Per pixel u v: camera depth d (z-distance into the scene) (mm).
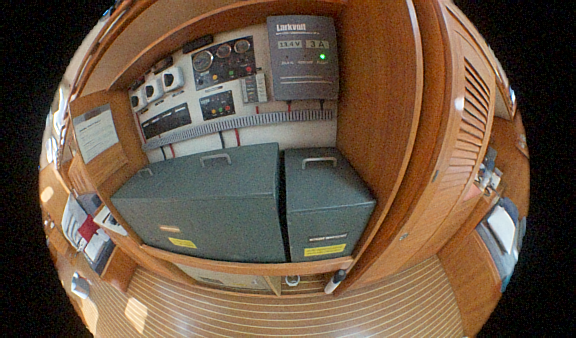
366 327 503
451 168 216
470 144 166
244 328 593
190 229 366
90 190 512
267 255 437
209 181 339
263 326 614
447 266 547
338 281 454
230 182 325
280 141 576
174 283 805
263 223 336
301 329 586
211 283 812
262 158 421
